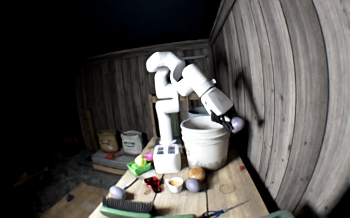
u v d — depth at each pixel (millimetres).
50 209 510
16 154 510
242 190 418
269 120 496
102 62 2298
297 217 136
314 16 196
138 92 2219
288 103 362
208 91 567
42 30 3621
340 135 120
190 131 627
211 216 312
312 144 215
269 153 463
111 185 1380
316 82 226
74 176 1368
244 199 360
